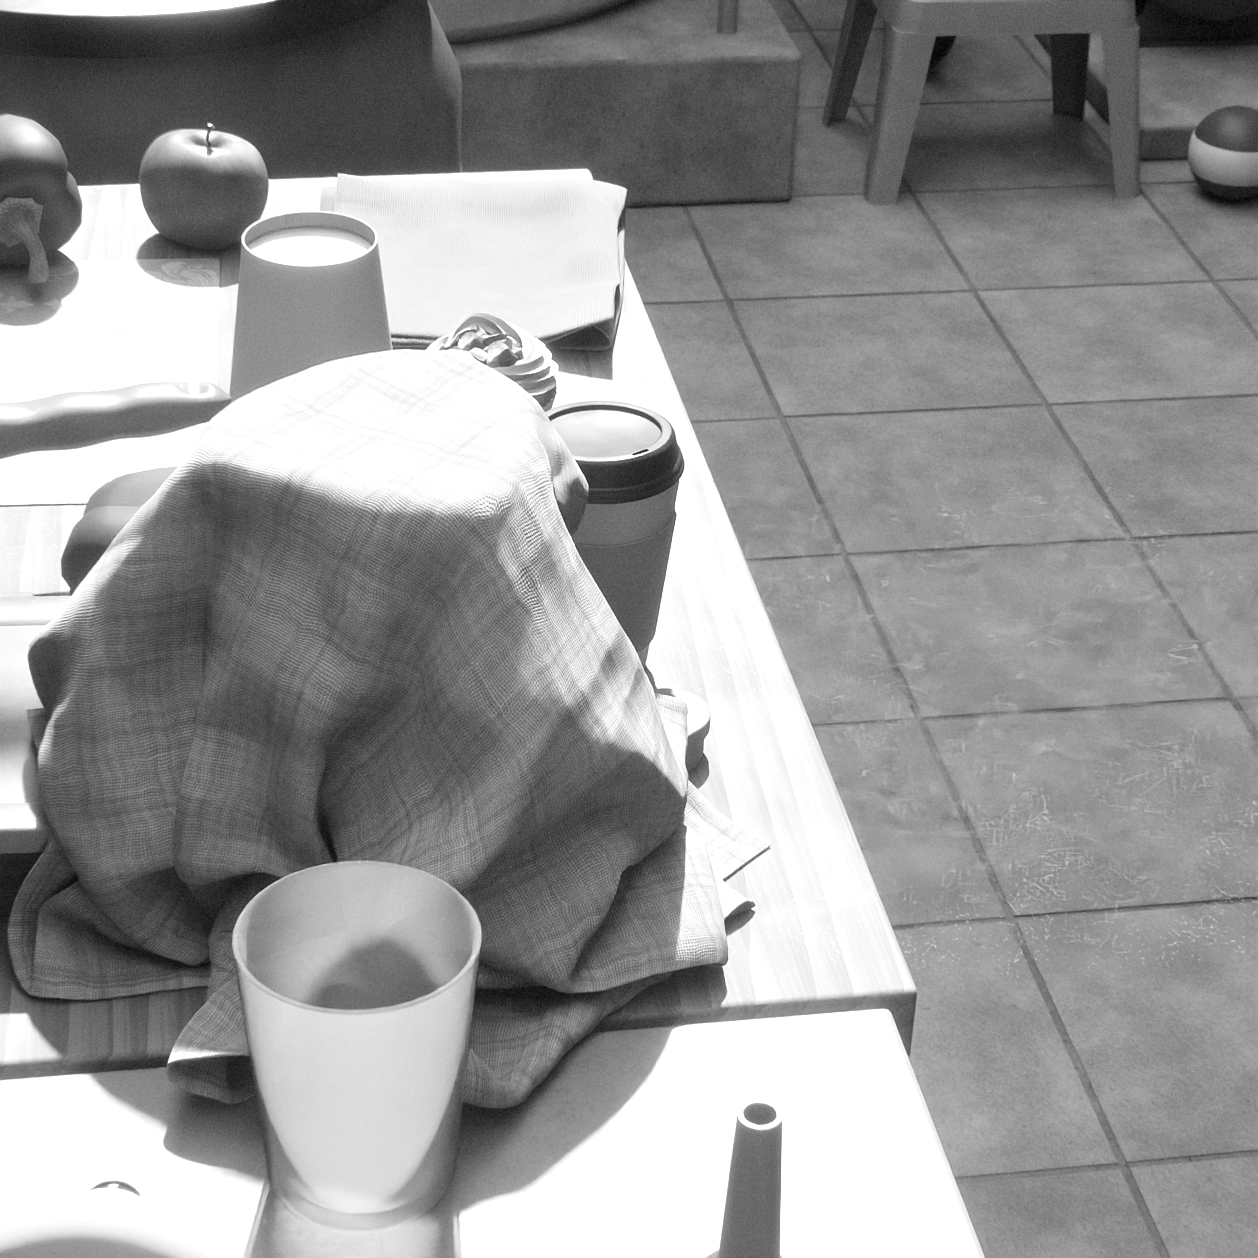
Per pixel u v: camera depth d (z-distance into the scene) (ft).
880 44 13.512
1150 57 13.009
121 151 6.038
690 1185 2.969
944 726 8.512
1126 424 10.231
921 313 10.974
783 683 3.803
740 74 11.502
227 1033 3.068
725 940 3.252
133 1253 2.457
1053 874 7.892
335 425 3.152
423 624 3.062
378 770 3.147
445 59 6.655
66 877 3.240
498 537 3.019
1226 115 11.836
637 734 3.137
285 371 4.068
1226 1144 6.966
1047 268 11.372
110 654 3.140
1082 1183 6.831
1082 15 11.630
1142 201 11.986
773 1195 2.479
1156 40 13.149
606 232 4.921
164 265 4.863
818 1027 3.195
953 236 11.612
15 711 3.407
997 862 7.931
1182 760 8.397
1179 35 13.177
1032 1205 6.760
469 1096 2.972
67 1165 2.963
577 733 3.055
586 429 3.663
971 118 12.733
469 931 3.116
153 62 6.006
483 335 4.318
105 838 3.155
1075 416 10.271
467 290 4.783
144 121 6.038
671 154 11.636
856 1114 3.072
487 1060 3.110
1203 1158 6.927
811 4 13.961
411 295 4.760
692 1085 3.104
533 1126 3.039
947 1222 2.934
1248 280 11.352
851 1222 2.930
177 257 4.899
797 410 10.237
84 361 4.543
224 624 3.104
